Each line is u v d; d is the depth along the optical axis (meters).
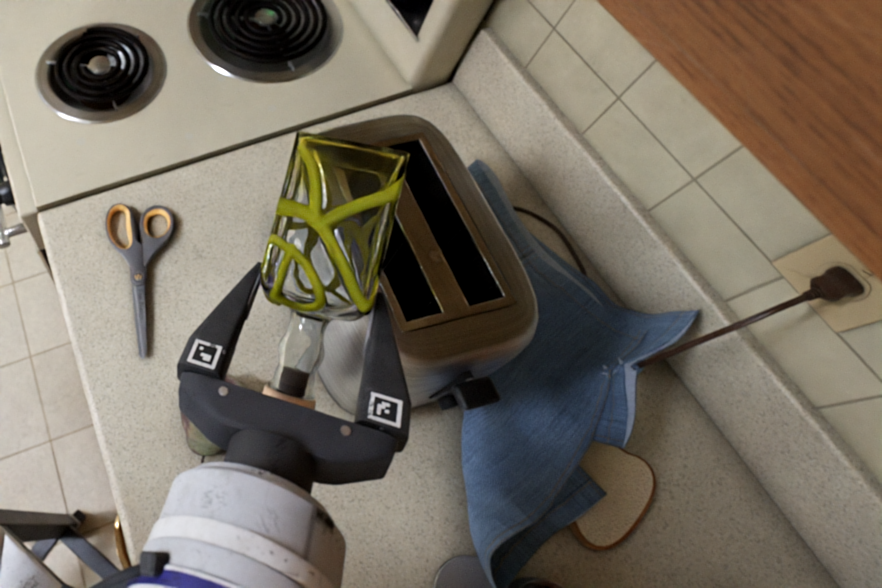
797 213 0.496
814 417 0.526
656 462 0.603
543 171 0.732
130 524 0.589
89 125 0.822
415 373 0.480
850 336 0.487
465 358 0.476
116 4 0.934
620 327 0.639
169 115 0.826
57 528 1.137
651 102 0.586
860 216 0.197
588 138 0.670
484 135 0.800
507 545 0.569
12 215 1.804
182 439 0.625
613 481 0.584
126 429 0.632
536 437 0.598
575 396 0.607
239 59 0.923
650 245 0.622
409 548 0.572
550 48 0.681
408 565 0.566
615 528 0.564
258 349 0.669
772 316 0.541
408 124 0.581
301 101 0.831
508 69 0.734
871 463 0.502
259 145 0.802
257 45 0.864
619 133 0.631
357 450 0.320
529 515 0.545
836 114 0.195
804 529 0.561
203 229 0.744
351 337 0.519
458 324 0.483
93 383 0.656
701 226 0.578
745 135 0.242
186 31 0.902
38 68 0.871
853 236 0.218
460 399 0.483
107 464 0.617
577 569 0.561
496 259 0.510
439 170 0.553
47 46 0.895
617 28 0.596
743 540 0.568
